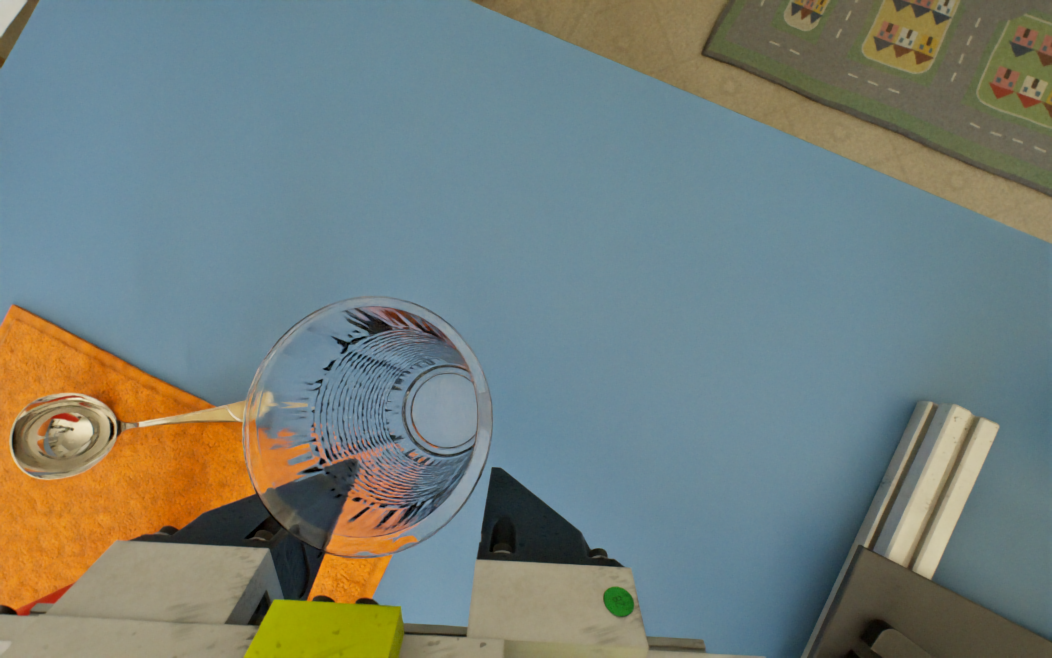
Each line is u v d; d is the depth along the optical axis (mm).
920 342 318
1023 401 310
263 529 137
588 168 346
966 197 1107
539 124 352
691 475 322
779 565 313
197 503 344
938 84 1127
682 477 323
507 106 355
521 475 331
